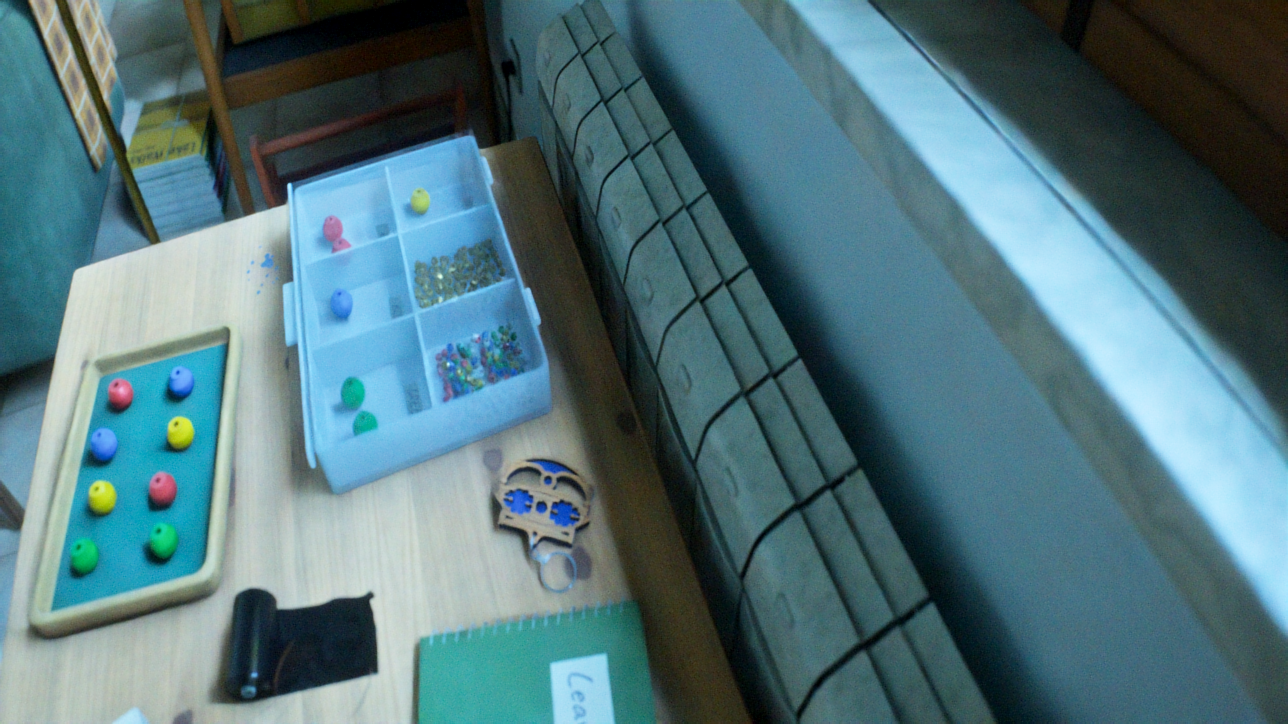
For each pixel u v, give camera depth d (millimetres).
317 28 1855
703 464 535
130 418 583
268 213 746
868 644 437
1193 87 338
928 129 356
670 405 596
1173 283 294
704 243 608
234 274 693
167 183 1805
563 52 805
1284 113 285
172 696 460
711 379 539
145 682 465
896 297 468
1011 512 399
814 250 559
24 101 1383
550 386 614
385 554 524
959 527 447
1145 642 321
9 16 1396
